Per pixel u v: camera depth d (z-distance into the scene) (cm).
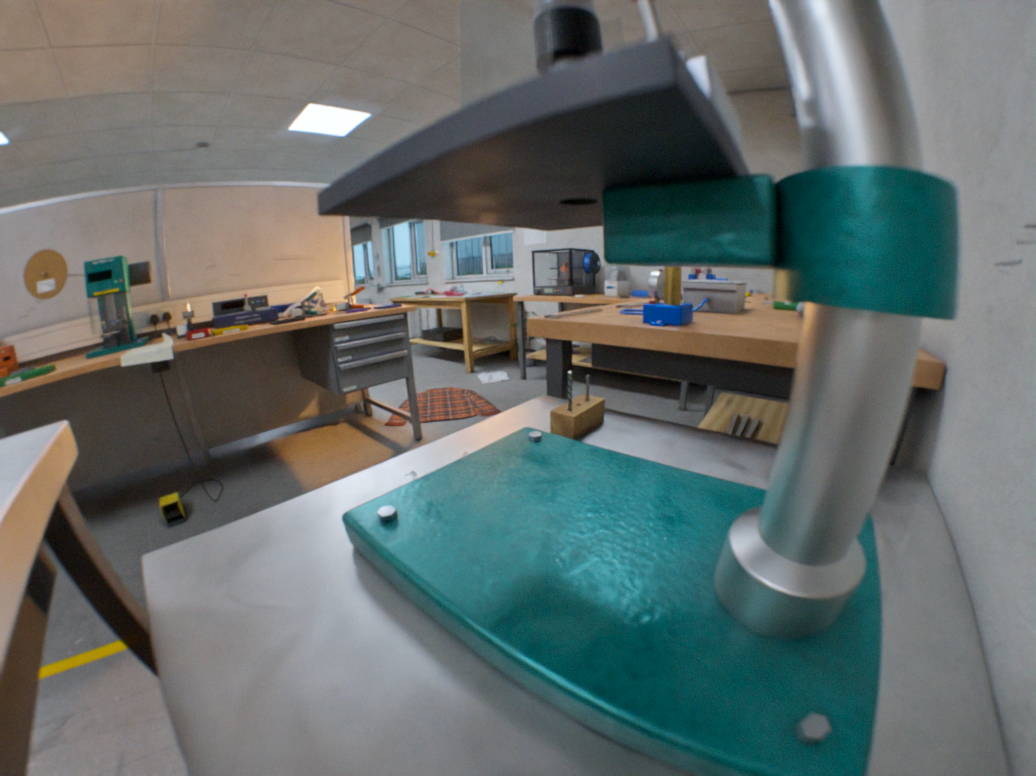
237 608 20.4
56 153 120.6
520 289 398.9
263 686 14.5
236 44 117.6
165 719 38.2
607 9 132.7
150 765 24.2
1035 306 11.2
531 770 11.3
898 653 11.7
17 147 82.9
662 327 56.1
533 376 343.9
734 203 13.5
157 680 48.4
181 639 15.9
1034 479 9.5
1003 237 14.7
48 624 43.5
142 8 58.0
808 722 8.3
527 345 412.0
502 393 298.1
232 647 16.8
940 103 19.6
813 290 11.8
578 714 13.6
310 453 196.5
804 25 8.6
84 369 80.1
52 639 39.7
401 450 202.0
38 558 13.8
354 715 14.0
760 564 15.7
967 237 21.9
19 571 6.6
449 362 412.8
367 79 196.3
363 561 27.6
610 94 7.5
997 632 7.3
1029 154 8.2
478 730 13.8
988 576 11.1
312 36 133.6
